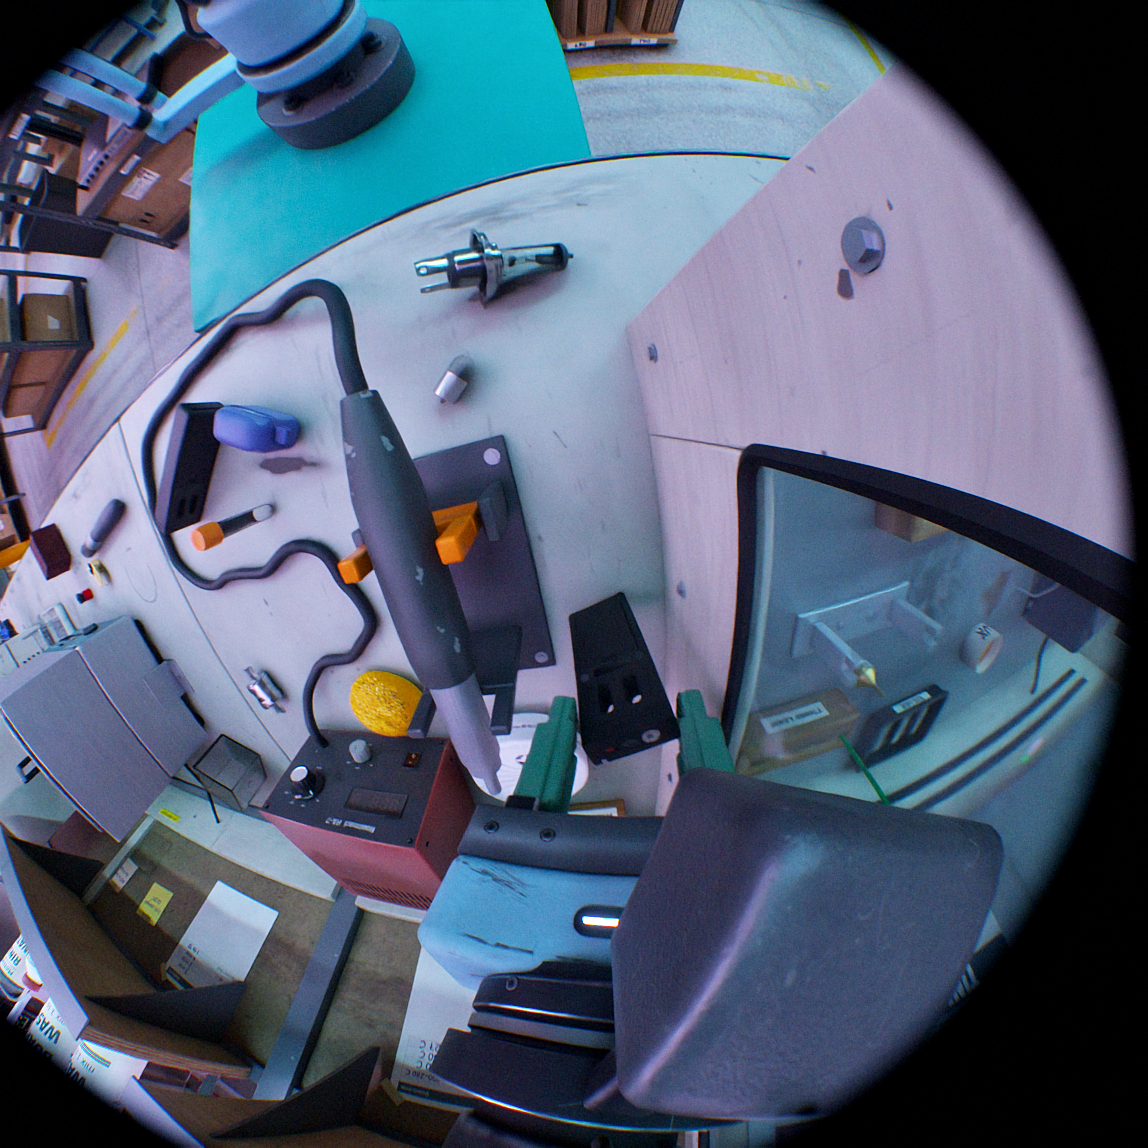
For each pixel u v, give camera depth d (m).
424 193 0.205
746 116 0.424
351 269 0.180
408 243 0.170
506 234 0.161
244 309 0.198
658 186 0.130
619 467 0.208
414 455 0.226
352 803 0.257
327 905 0.415
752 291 0.060
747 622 0.116
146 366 1.118
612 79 0.471
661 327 0.126
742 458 0.093
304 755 0.317
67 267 0.890
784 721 0.233
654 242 0.147
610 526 0.223
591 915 0.055
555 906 0.060
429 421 0.216
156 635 0.376
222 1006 0.195
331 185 0.205
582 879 0.066
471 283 0.157
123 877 0.403
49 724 0.206
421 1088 0.140
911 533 0.138
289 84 0.104
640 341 0.157
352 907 0.397
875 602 0.193
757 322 0.064
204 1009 0.171
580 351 0.184
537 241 0.160
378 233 0.168
